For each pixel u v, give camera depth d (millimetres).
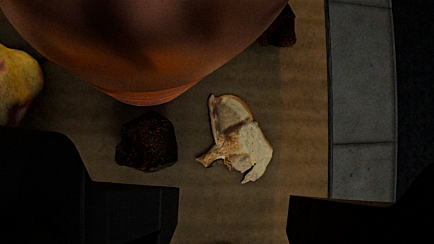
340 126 1267
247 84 288
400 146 1307
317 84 298
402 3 1308
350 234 67
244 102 287
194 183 282
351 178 1275
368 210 61
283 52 293
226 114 282
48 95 263
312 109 297
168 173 279
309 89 297
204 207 283
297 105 295
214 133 279
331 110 410
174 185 279
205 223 283
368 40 1285
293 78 294
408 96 1310
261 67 290
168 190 97
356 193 1280
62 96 265
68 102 266
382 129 1295
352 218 67
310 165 297
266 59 291
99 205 56
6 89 208
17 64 223
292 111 294
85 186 51
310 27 297
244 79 288
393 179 1306
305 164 296
